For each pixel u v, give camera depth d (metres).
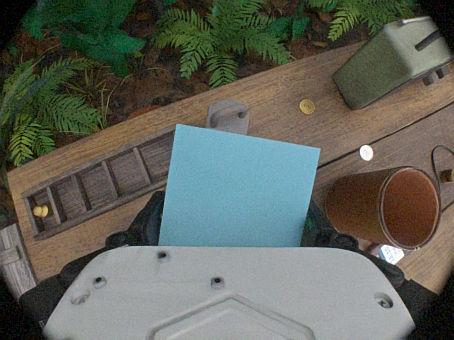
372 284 0.056
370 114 0.334
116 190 0.269
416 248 0.194
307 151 0.110
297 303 0.052
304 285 0.057
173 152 0.114
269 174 0.112
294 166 0.111
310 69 0.338
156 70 1.141
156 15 1.100
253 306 0.052
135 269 0.063
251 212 0.114
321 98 0.331
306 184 0.112
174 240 0.117
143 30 1.171
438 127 0.343
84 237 0.278
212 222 0.115
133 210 0.288
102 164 0.271
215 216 0.115
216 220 0.115
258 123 0.318
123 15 0.610
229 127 0.266
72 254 0.273
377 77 0.253
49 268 0.268
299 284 0.057
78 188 0.264
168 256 0.066
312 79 0.335
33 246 0.270
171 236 0.117
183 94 1.132
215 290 0.056
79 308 0.050
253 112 0.320
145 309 0.051
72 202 0.276
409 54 0.208
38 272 0.265
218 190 0.114
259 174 0.112
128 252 0.070
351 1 1.209
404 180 0.241
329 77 0.338
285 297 0.054
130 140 0.302
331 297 0.053
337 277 0.059
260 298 0.053
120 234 0.101
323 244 0.100
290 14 1.258
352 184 0.257
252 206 0.114
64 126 0.972
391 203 0.277
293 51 1.214
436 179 0.327
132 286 0.057
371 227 0.214
